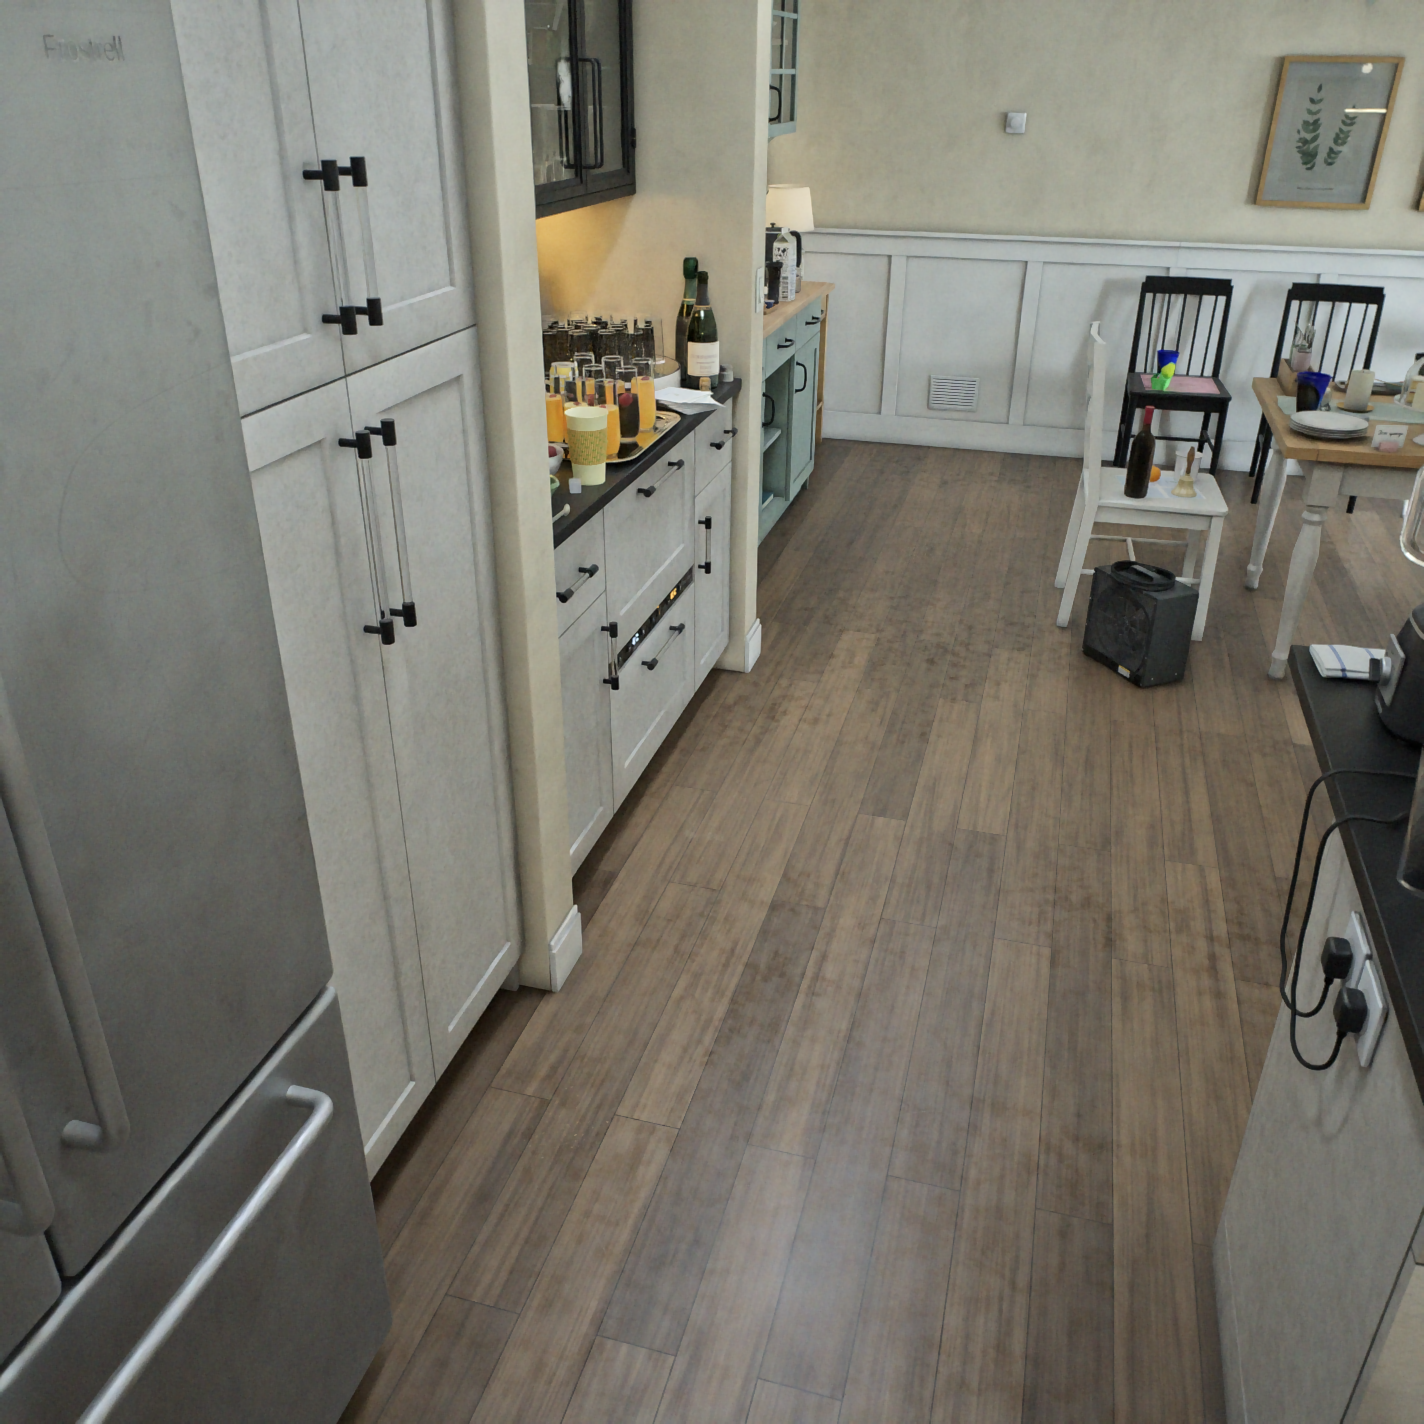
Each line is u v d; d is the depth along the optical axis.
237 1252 1.371
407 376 1.766
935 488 5.666
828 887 2.892
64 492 0.986
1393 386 4.146
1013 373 6.047
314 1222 1.529
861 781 3.325
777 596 4.491
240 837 1.274
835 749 3.481
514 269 1.944
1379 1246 1.235
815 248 6.030
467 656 2.093
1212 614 4.367
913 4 5.475
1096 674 3.926
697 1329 1.875
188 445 1.119
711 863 2.977
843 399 6.331
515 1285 1.941
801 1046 2.421
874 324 6.125
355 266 1.603
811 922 2.773
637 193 3.356
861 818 3.160
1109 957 2.670
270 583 1.528
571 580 2.496
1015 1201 2.092
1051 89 5.474
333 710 1.707
